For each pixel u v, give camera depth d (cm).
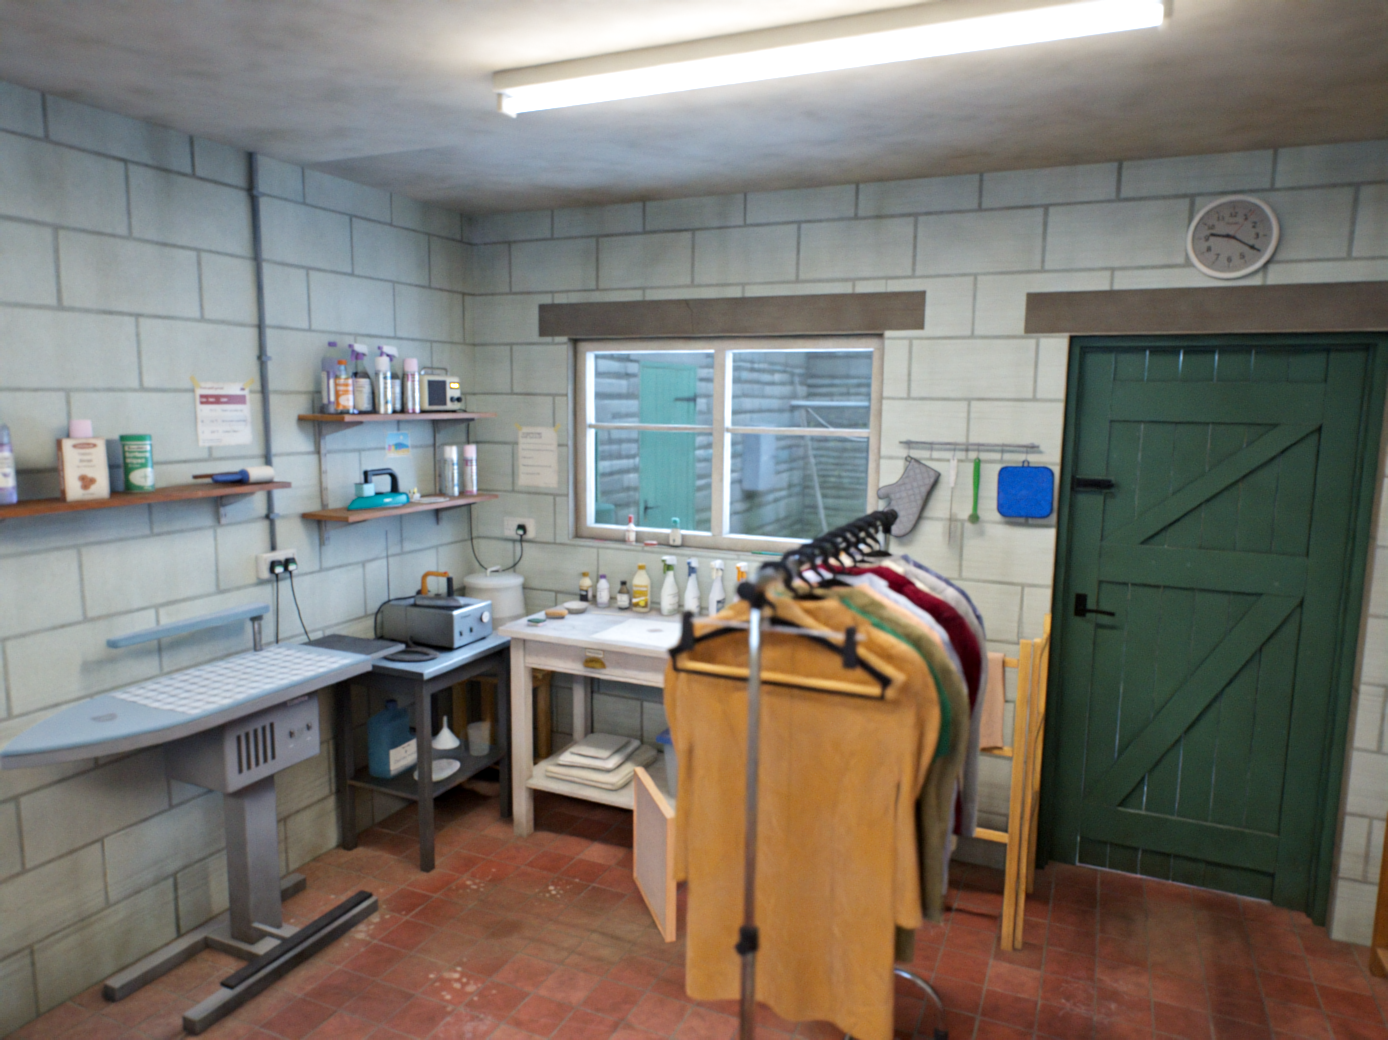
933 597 210.1
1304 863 329.3
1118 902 337.2
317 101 257.8
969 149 299.8
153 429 288.7
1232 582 328.0
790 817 182.9
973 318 338.6
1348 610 308.3
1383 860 292.1
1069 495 339.6
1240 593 329.2
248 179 313.7
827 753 179.5
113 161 271.8
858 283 354.2
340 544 362.8
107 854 284.3
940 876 188.5
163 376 290.5
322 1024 267.6
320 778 361.5
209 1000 269.6
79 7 196.1
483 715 445.3
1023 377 333.9
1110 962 301.1
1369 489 301.9
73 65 231.3
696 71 216.7
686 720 188.1
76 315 265.1
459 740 406.0
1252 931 319.8
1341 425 309.2
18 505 242.3
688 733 188.4
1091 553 345.9
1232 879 341.4
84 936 279.6
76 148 262.2
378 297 372.4
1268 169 296.2
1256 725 332.1
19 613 256.5
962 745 185.6
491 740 447.4
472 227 423.0
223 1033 263.2
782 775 182.5
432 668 341.4
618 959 300.0
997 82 236.1
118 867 287.9
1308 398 312.1
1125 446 338.7
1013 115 263.4
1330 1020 274.1
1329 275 292.9
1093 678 352.9
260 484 303.7
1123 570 342.1
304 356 340.4
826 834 182.6
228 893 325.8
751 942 164.3
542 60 224.2
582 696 417.4
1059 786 360.8
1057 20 185.2
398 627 374.2
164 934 304.1
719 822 188.3
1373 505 301.5
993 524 344.4
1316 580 317.5
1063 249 323.4
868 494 368.9
